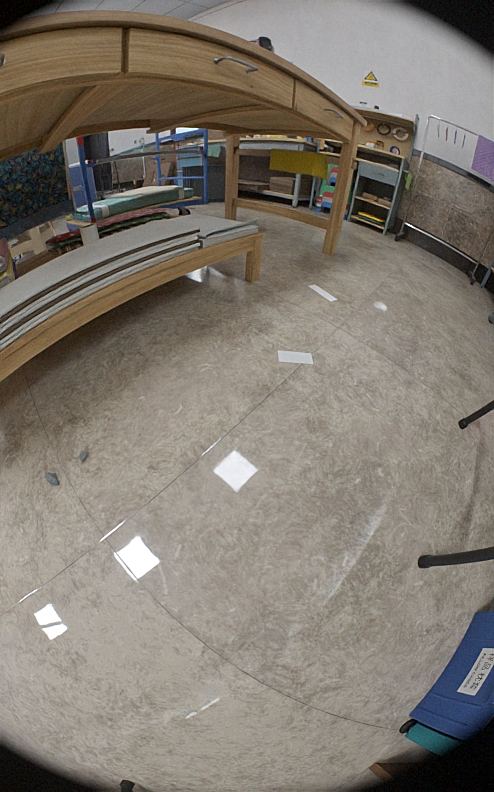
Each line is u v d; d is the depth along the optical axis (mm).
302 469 424
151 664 193
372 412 505
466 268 1531
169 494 389
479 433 457
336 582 291
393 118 933
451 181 1084
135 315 710
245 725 111
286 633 240
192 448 447
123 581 286
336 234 1028
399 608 238
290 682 175
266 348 623
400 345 668
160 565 311
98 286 452
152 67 140
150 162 3485
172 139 2745
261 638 236
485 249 1141
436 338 719
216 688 171
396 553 308
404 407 514
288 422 487
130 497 380
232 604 276
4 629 154
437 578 256
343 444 455
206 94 304
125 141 3392
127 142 3388
